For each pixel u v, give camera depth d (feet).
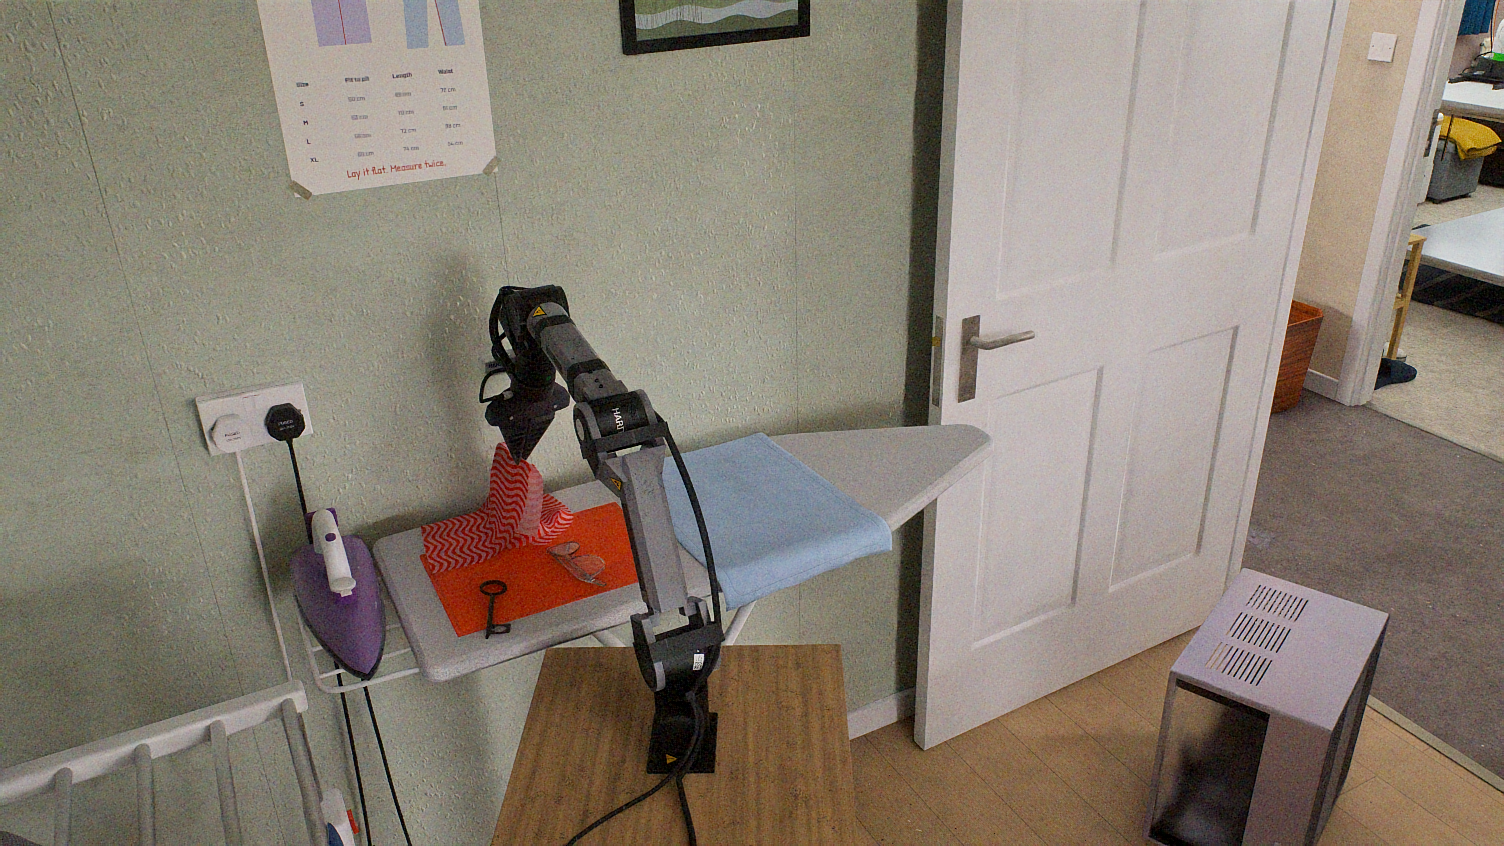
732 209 6.467
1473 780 8.075
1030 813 7.912
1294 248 8.560
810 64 6.348
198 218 5.203
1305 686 6.826
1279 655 7.092
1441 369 14.301
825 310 7.039
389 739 6.753
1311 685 6.832
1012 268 7.076
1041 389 7.640
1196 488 8.936
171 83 4.950
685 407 6.831
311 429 5.715
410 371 5.948
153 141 5.003
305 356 5.666
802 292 6.908
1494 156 21.385
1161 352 8.122
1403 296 13.934
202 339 5.410
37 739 5.774
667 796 4.271
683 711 4.312
